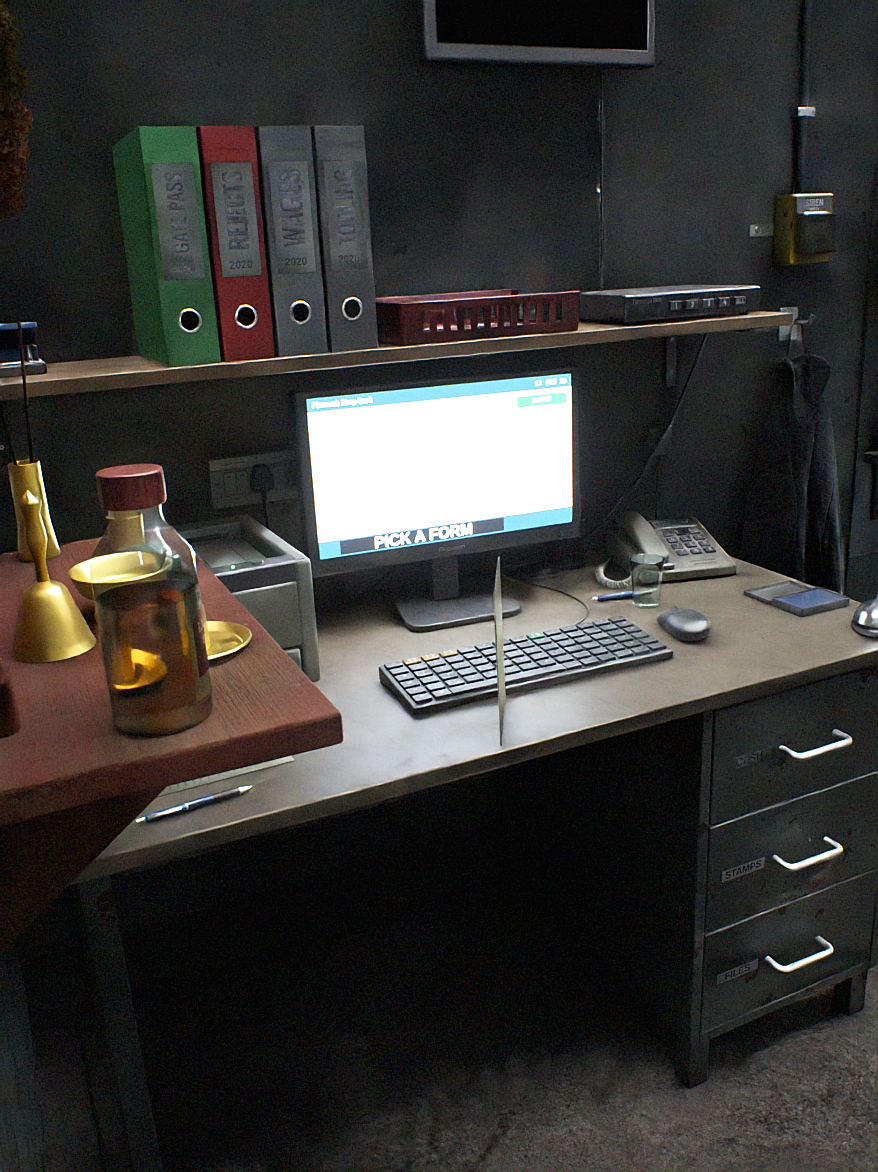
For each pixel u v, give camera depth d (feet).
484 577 6.543
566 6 5.749
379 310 5.403
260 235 4.771
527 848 6.896
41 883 1.913
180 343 4.746
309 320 4.976
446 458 5.676
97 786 1.701
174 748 1.754
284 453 5.830
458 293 6.092
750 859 5.269
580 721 4.507
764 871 5.341
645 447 7.022
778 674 4.882
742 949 5.433
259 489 5.750
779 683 4.878
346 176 4.867
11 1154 3.226
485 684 4.788
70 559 2.928
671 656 5.133
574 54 5.849
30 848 1.886
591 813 6.007
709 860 5.141
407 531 5.710
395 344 5.332
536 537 6.024
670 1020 5.595
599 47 5.899
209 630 2.286
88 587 2.311
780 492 7.254
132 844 3.719
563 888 6.508
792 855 5.404
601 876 6.027
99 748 1.767
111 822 1.941
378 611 6.020
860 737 5.387
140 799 1.954
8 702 1.819
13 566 2.888
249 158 4.659
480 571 6.599
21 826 1.868
